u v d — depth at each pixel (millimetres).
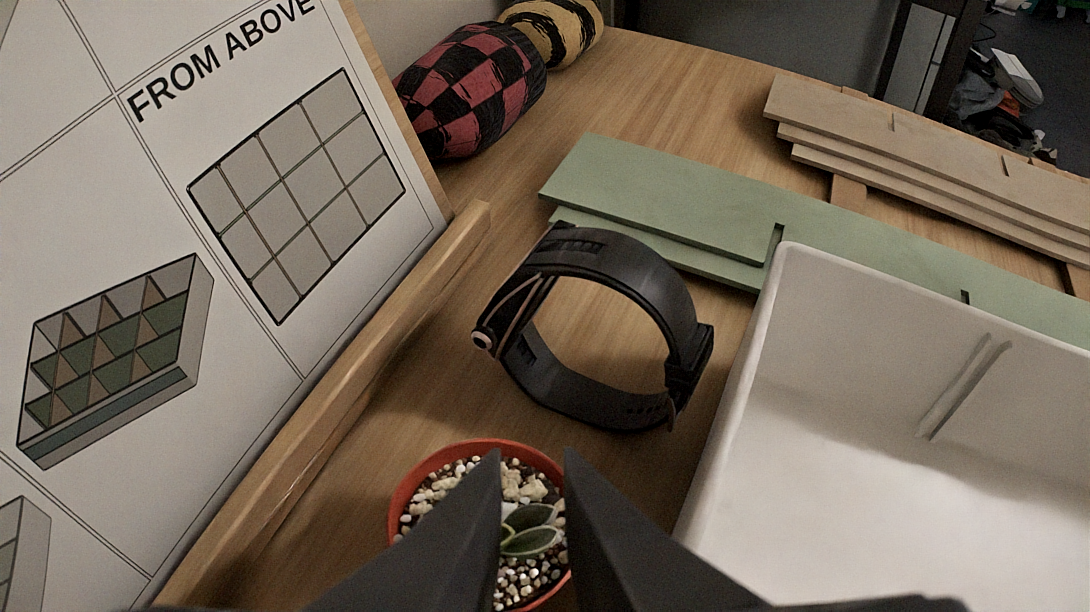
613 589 78
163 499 186
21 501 143
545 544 154
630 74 445
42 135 147
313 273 243
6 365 141
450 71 330
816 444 231
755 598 67
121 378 174
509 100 349
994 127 1749
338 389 227
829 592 189
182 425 194
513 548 162
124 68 168
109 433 170
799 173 363
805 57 827
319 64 238
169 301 190
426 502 175
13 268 142
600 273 185
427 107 327
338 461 234
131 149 174
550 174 358
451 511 94
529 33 412
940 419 222
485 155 372
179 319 193
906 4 665
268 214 223
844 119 374
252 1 207
